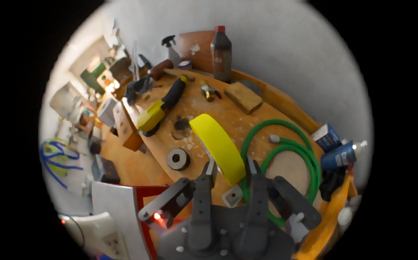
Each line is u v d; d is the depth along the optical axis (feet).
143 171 3.572
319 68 0.349
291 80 0.763
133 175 3.529
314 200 0.363
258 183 0.221
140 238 0.427
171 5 0.520
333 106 0.420
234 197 0.537
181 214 2.719
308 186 0.443
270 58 0.754
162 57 2.161
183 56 1.489
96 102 8.515
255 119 0.780
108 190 0.651
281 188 0.179
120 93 2.886
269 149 0.655
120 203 0.588
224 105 0.883
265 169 0.559
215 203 0.553
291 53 0.509
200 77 1.150
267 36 0.543
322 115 0.633
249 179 0.280
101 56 5.410
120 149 4.260
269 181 0.232
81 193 1.444
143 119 0.753
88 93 6.151
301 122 0.794
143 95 1.196
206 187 0.245
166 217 0.174
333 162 0.313
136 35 1.620
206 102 0.927
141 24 1.076
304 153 0.527
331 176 0.330
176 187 0.252
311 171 0.446
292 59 0.554
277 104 0.931
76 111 4.857
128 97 1.137
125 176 3.535
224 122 0.804
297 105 0.731
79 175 1.928
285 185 0.182
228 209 0.174
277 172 0.565
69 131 2.107
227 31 0.767
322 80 0.402
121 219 0.505
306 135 0.635
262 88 1.069
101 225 0.287
